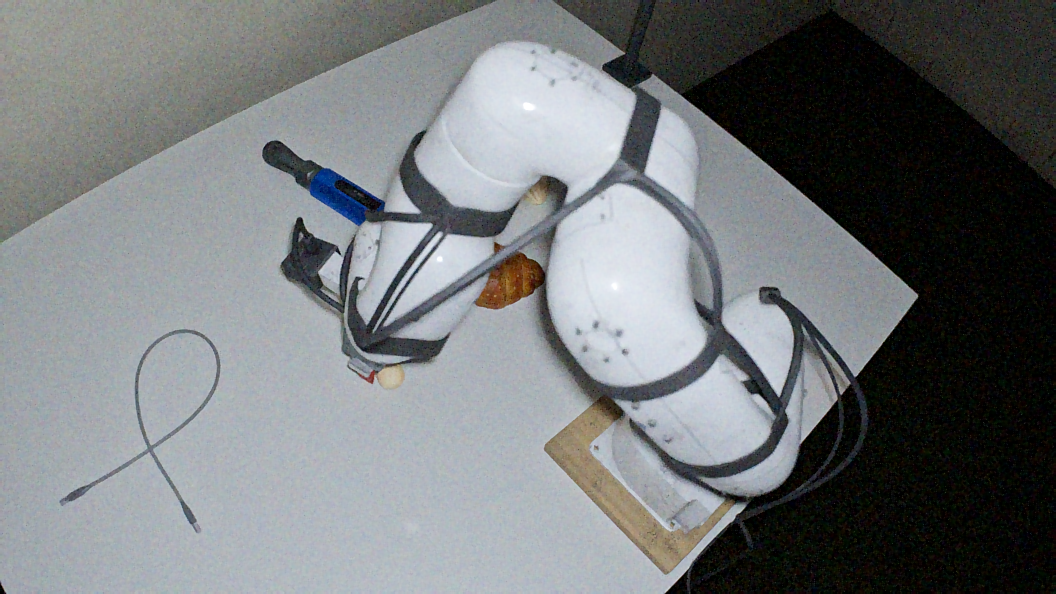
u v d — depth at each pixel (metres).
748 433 0.447
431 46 1.127
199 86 1.028
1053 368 2.062
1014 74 2.520
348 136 0.992
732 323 0.557
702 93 2.487
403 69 1.087
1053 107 2.454
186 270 0.834
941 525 1.697
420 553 0.700
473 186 0.457
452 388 0.807
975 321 2.111
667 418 0.433
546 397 0.818
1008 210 2.463
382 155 0.982
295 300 0.836
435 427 0.778
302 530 0.692
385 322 0.527
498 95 0.409
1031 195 2.553
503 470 0.763
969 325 2.097
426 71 1.091
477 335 0.849
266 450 0.732
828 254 1.011
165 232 0.859
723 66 2.563
